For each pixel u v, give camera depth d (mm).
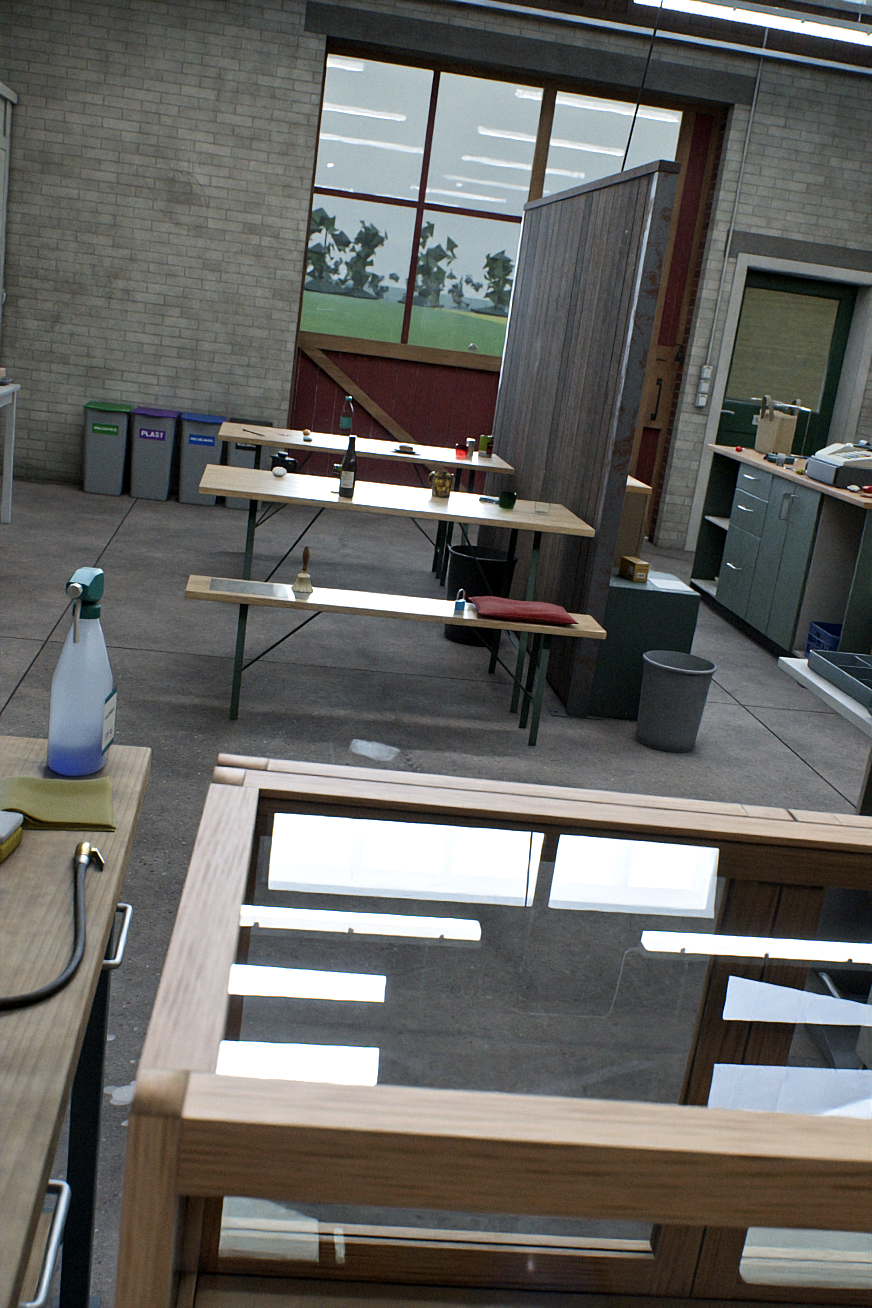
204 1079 641
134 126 8344
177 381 8823
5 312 8564
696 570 7886
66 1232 1816
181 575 6624
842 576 6264
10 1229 827
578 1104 663
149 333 8713
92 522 7663
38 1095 965
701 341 9181
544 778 4393
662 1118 661
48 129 8286
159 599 6080
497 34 8451
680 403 9339
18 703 4422
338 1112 630
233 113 8394
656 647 5114
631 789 4401
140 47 8218
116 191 8440
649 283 4682
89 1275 1850
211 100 8356
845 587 6282
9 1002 1068
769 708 5639
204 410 8898
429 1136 624
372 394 9345
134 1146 613
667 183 4592
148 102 8314
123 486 8846
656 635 5100
